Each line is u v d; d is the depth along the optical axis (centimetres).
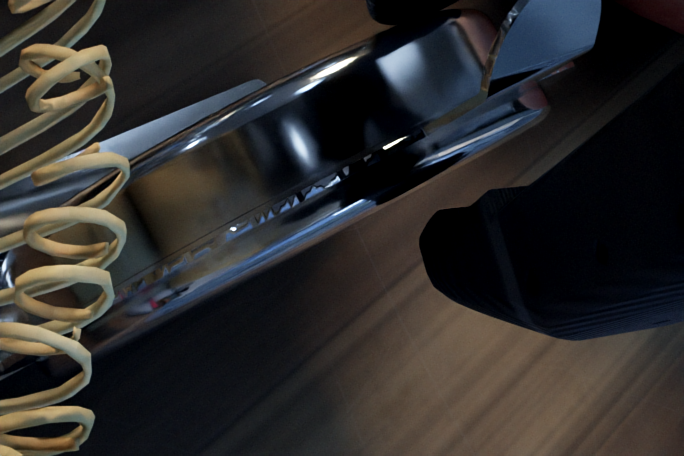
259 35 19.1
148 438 16.3
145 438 16.3
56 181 16.6
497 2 22.0
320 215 10.9
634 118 8.8
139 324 11.3
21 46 17.0
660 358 21.5
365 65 11.3
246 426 17.1
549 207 9.9
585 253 9.5
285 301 18.0
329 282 18.5
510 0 22.2
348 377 18.2
